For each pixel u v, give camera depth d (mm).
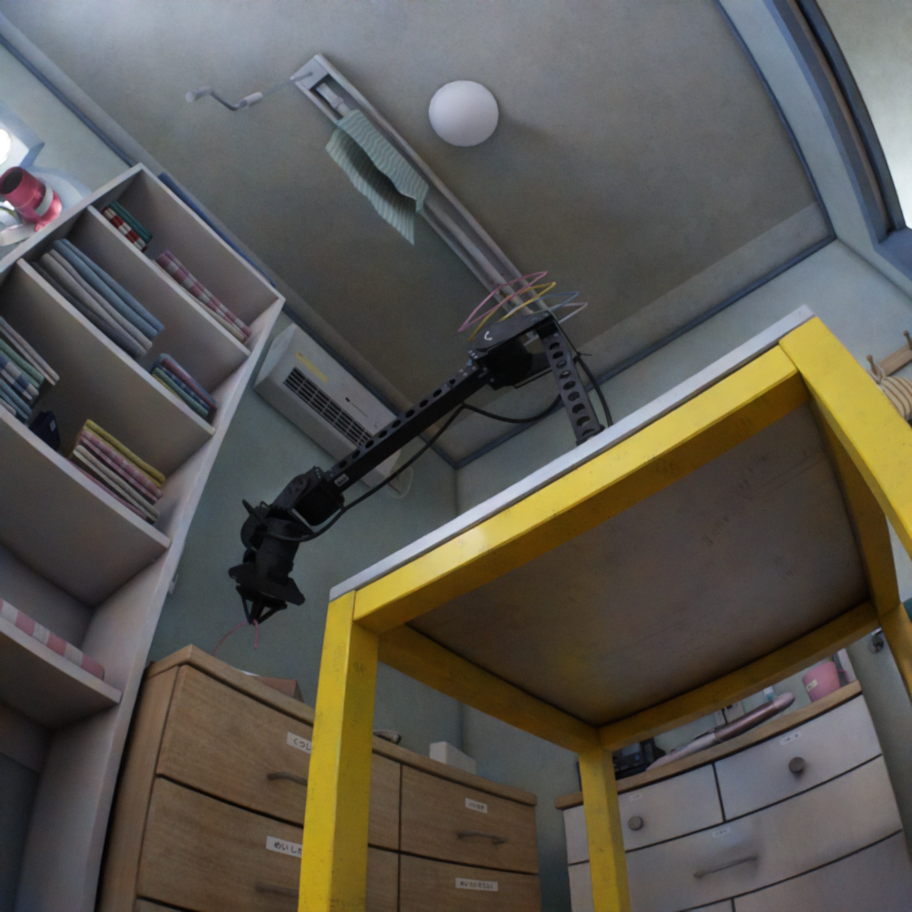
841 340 1685
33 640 593
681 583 498
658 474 370
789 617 553
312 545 1676
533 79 1669
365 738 404
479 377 961
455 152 1837
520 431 2559
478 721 1748
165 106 1654
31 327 906
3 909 488
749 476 417
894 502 227
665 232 2012
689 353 2165
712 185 1882
